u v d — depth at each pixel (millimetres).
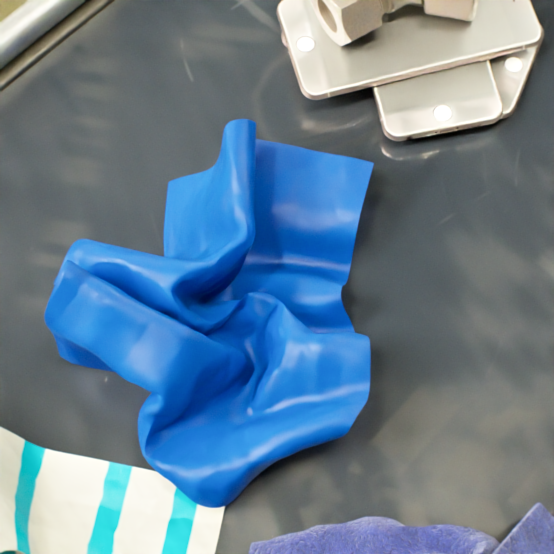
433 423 788
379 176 844
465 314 810
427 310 812
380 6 833
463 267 821
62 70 879
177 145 856
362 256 826
